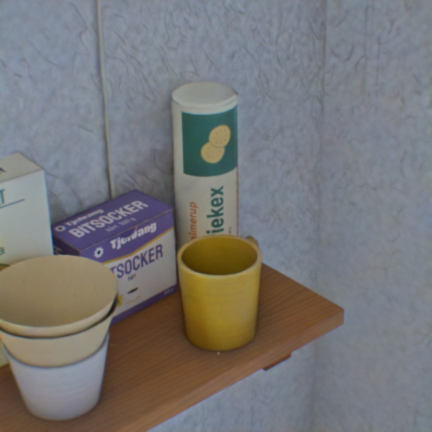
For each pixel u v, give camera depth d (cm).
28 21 88.6
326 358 131.7
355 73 111.8
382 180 113.9
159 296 100.0
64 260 87.4
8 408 86.6
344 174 118.2
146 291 98.4
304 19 110.3
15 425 84.7
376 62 109.0
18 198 86.2
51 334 78.9
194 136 96.0
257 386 128.0
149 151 102.8
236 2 103.2
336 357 130.1
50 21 90.0
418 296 115.4
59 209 98.0
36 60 90.5
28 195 86.7
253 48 107.0
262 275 104.0
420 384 119.7
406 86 106.8
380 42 107.6
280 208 118.8
